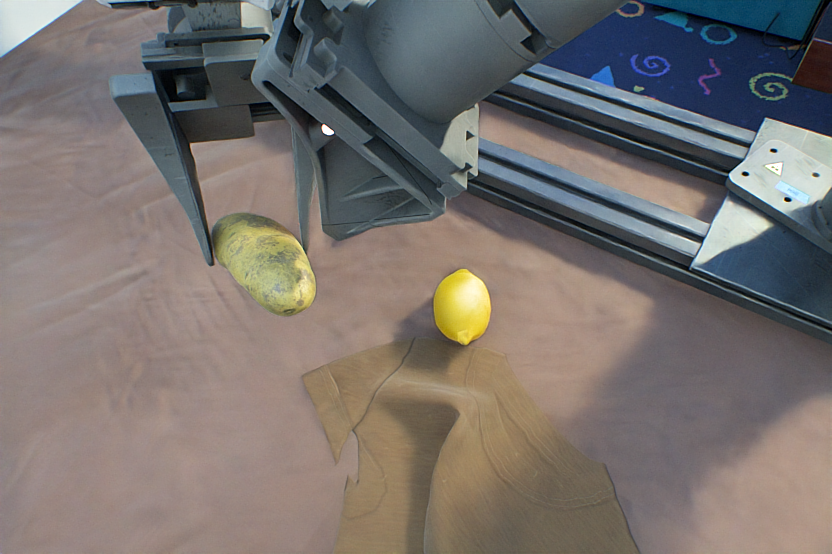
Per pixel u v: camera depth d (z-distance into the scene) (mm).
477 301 508
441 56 227
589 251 579
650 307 542
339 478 482
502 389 510
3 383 554
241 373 540
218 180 671
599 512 450
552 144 658
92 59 811
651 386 502
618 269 566
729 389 495
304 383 527
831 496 445
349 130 247
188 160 360
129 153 706
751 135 587
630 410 493
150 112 310
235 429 512
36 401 542
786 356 506
